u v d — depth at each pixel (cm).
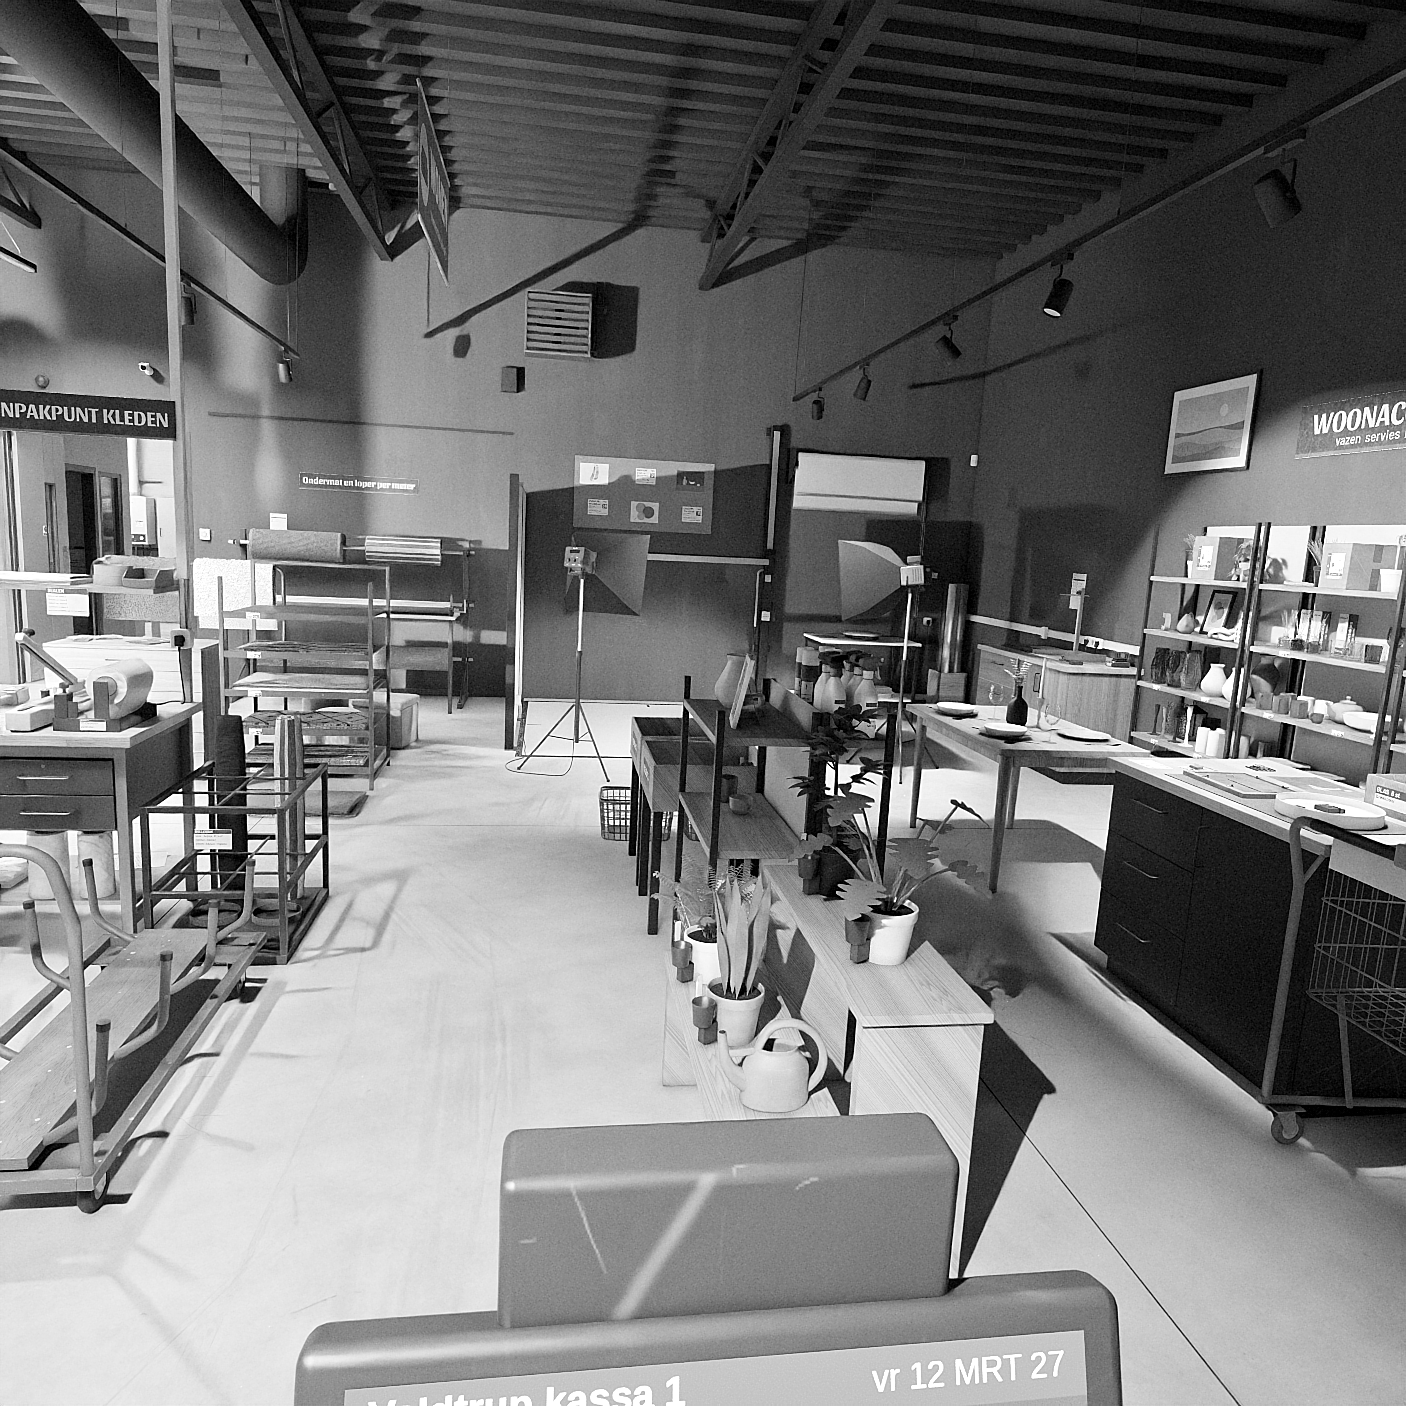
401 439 944.9
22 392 390.8
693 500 995.3
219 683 645.6
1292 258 598.4
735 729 329.5
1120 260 780.8
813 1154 40.6
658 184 842.8
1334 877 291.4
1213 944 336.2
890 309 994.0
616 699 1019.3
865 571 729.3
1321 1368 210.1
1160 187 731.3
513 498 732.8
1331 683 559.4
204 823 541.7
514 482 731.0
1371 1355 214.3
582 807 612.6
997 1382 40.7
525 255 933.8
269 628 701.0
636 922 434.1
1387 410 526.2
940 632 1036.4
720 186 827.1
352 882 464.5
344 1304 213.7
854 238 962.3
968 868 227.4
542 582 987.8
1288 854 303.5
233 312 620.7
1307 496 581.7
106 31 614.4
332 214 903.0
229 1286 217.0
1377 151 538.2
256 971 368.3
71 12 438.6
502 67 647.8
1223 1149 287.4
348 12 576.8
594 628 1003.5
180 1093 288.3
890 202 845.3
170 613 681.6
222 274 897.8
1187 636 627.8
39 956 297.8
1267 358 617.2
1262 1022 312.6
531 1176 38.3
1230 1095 317.1
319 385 925.9
